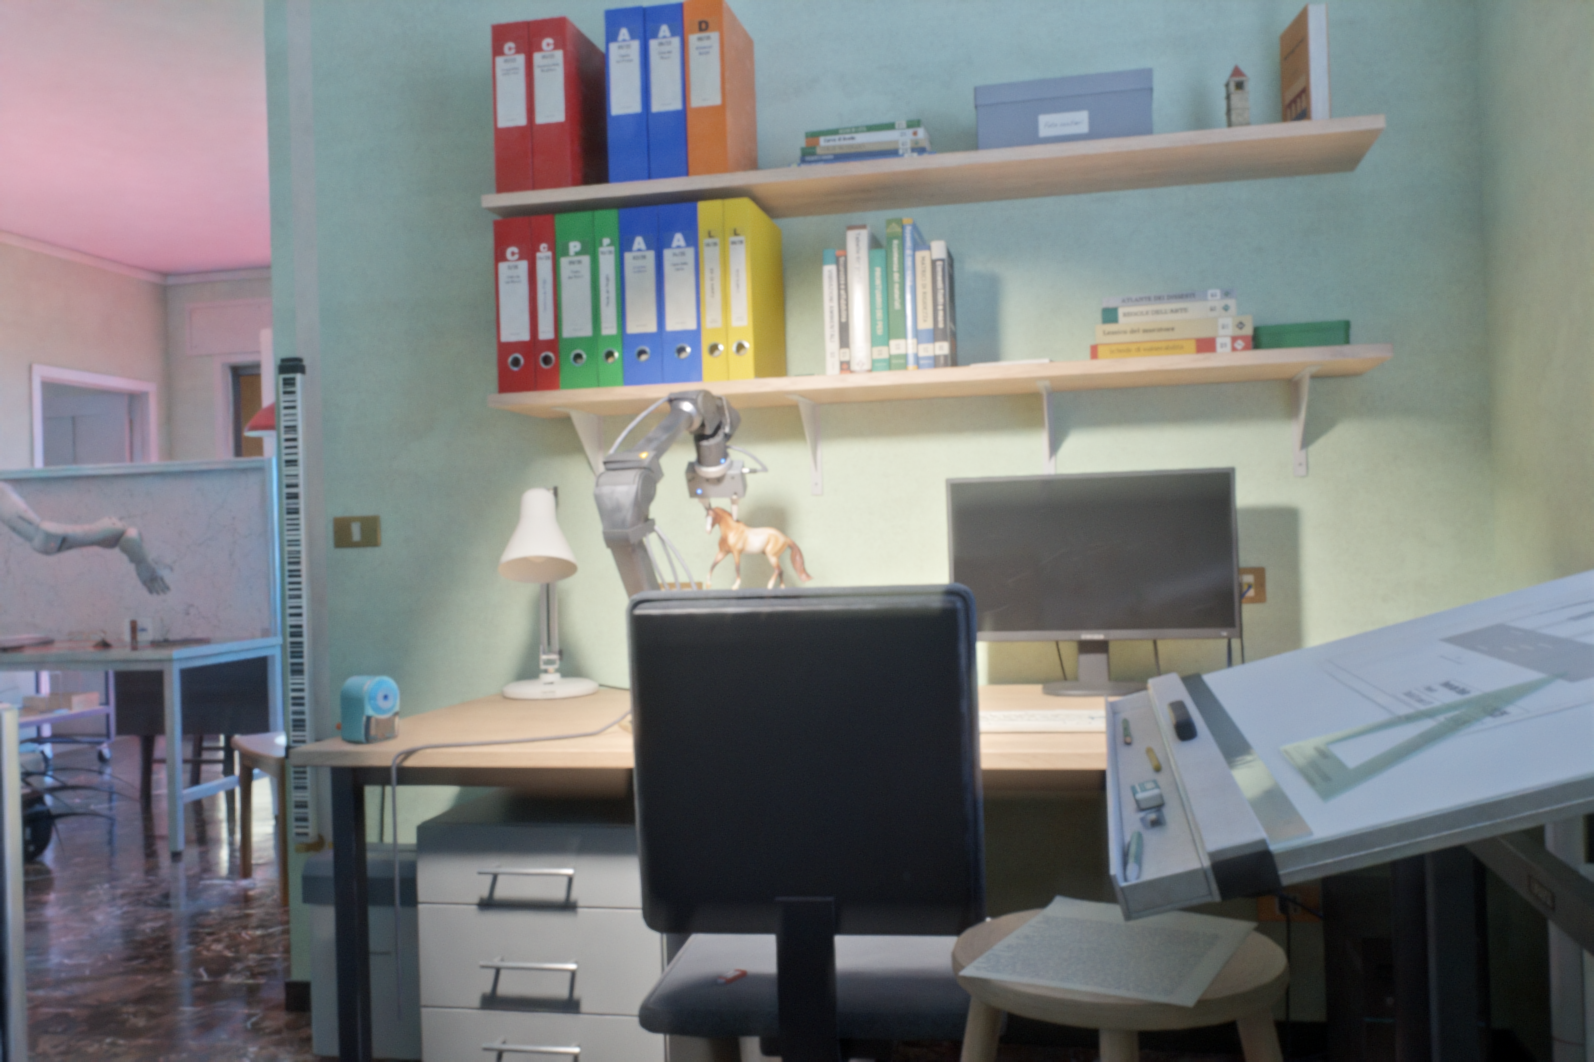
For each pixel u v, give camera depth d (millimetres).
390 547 3127
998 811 2838
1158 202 2771
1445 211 2658
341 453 3153
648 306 2688
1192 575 2564
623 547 2183
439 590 3102
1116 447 2788
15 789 1638
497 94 2771
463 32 3091
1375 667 1364
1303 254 2713
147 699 5733
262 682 5620
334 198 3158
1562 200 2199
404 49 3121
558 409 2820
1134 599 2586
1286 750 1072
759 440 2945
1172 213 2766
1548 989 2403
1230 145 2478
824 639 1624
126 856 4888
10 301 7251
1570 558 2217
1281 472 2721
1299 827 840
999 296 2838
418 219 3113
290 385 3113
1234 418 2740
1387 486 2680
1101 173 2644
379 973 2847
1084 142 2506
